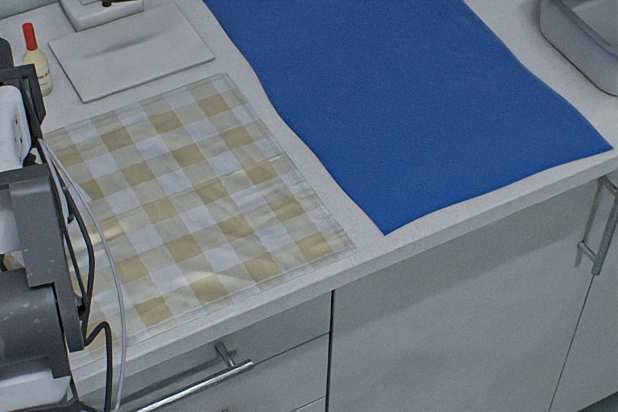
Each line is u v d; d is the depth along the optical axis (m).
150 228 1.234
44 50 1.421
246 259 1.207
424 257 1.345
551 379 1.782
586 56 1.378
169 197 1.263
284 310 1.201
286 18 1.465
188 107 1.357
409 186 1.276
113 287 1.181
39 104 0.996
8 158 0.797
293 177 1.285
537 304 1.577
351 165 1.296
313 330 1.336
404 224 1.240
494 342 1.593
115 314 1.159
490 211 1.265
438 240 1.254
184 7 1.480
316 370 1.404
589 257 1.496
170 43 1.424
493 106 1.363
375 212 1.249
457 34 1.448
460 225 1.255
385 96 1.372
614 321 1.746
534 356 1.691
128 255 1.209
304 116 1.346
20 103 0.913
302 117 1.345
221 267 1.200
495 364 1.644
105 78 1.381
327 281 1.202
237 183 1.278
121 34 1.434
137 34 1.434
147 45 1.421
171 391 1.278
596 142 1.324
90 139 1.320
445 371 1.581
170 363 1.239
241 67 1.406
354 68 1.404
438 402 1.639
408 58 1.417
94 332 0.921
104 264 1.201
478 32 1.450
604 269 1.604
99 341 1.137
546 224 1.433
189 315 1.159
